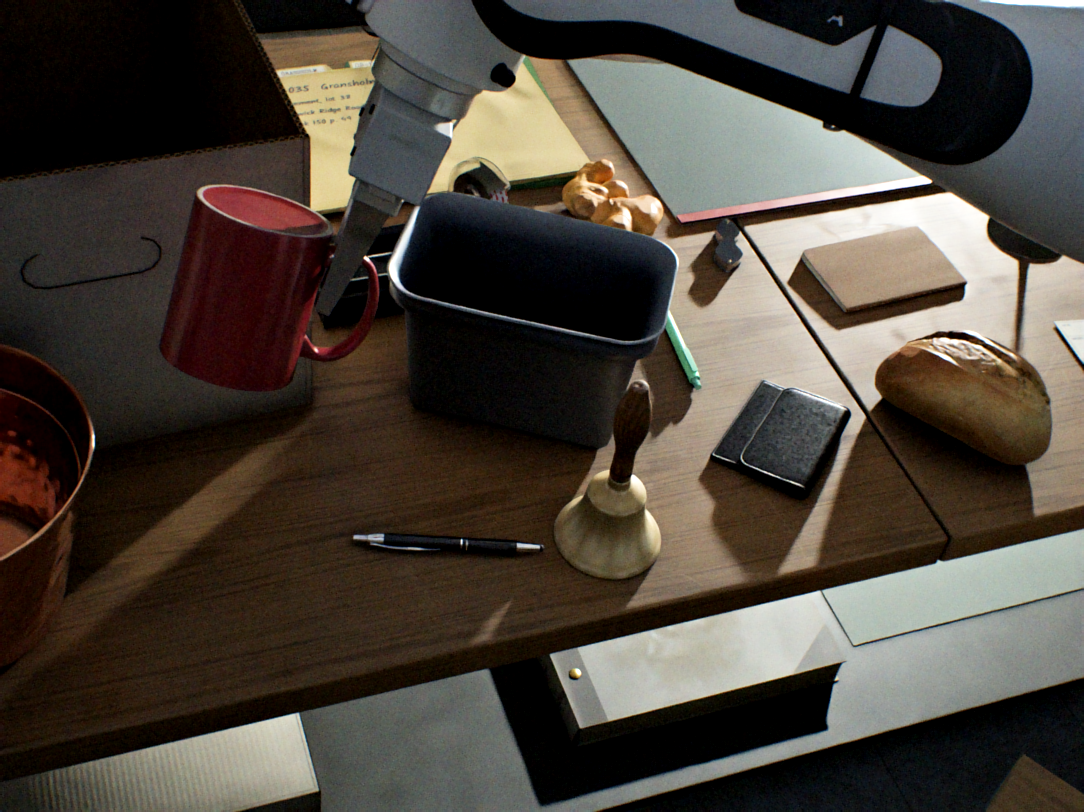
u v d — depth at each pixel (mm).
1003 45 563
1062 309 1326
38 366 919
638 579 1039
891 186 1427
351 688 963
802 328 1262
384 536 1026
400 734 1561
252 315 789
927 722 1660
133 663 938
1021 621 1780
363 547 1029
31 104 1262
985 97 566
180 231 954
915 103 574
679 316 1253
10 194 881
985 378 1125
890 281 1315
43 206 896
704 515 1091
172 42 1275
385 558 1024
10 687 914
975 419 1126
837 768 1852
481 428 1127
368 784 1514
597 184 1330
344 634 974
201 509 1036
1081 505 1148
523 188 1357
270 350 804
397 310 1205
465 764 1544
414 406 1136
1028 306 1323
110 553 998
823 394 1204
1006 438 1127
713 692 1599
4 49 1215
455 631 987
